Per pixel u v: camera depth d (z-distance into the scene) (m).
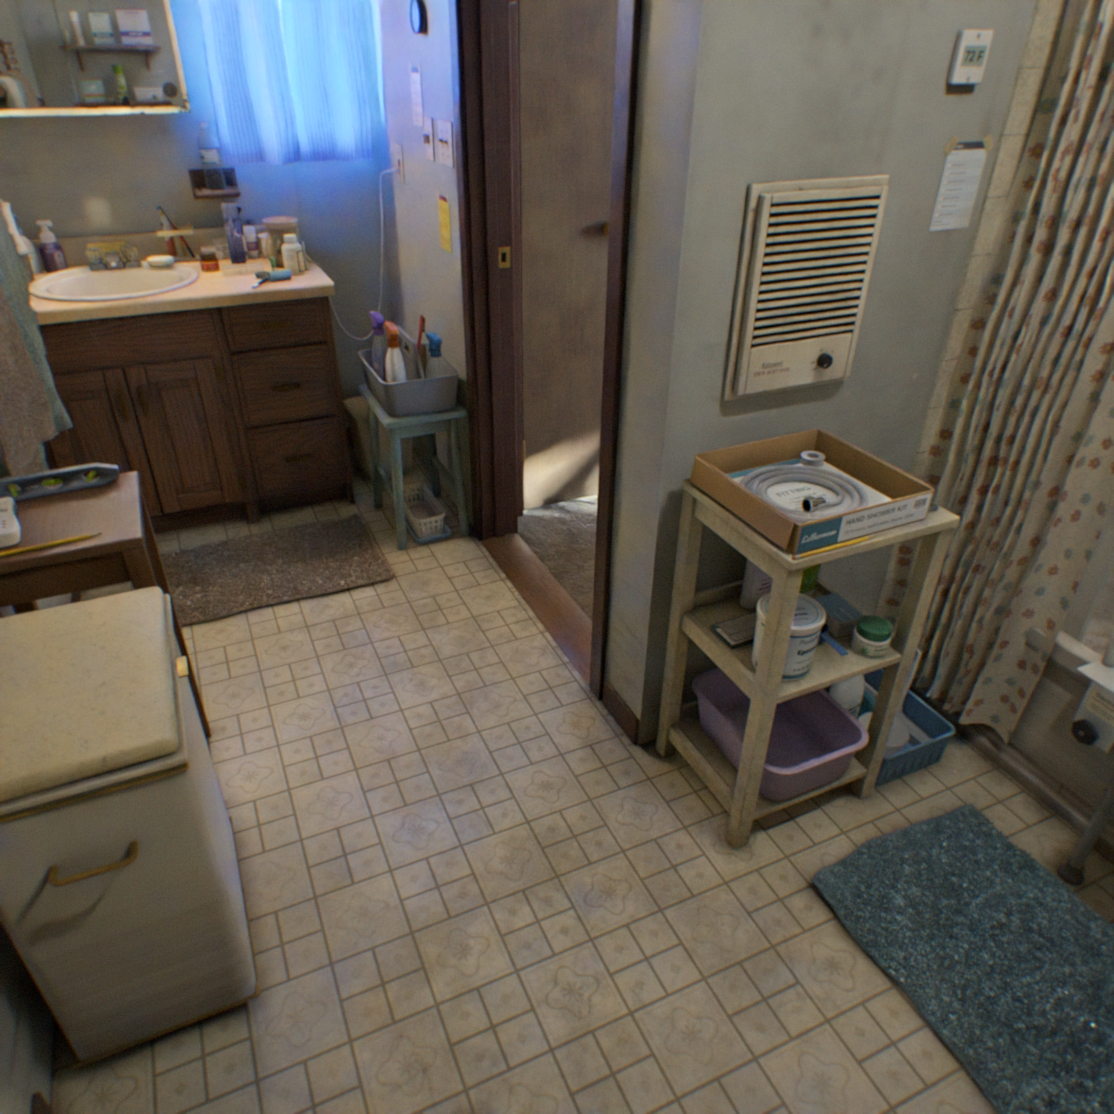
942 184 1.541
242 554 2.701
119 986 1.274
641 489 1.692
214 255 2.674
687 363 1.500
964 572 1.847
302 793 1.853
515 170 2.349
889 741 1.999
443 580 2.596
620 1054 1.377
